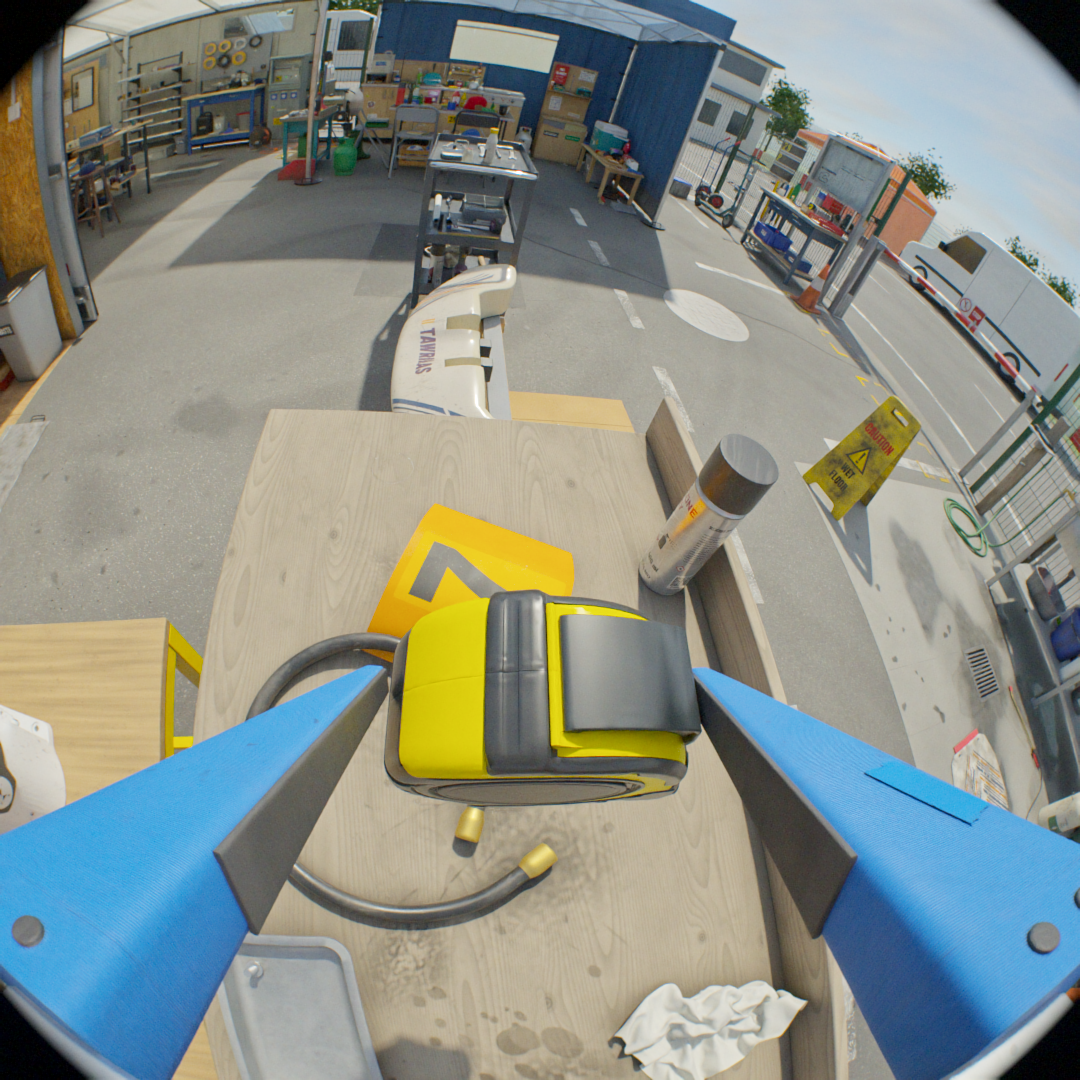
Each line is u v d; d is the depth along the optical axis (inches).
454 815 15.83
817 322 151.35
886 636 69.81
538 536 23.92
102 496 50.92
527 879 14.44
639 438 30.16
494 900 13.73
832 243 150.96
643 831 16.85
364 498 22.81
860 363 140.71
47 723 14.06
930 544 89.59
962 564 89.74
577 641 3.85
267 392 68.81
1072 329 194.59
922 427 127.69
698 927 14.72
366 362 77.69
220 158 151.25
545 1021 11.68
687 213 200.16
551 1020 11.74
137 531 50.04
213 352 71.71
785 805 2.33
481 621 4.07
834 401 114.05
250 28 157.91
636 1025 11.49
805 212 150.84
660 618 22.82
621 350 97.86
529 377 84.58
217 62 125.30
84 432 55.49
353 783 15.58
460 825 15.04
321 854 13.75
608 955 13.65
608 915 14.62
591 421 81.00
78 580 43.69
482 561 20.22
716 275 147.45
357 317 85.19
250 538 20.04
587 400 84.21
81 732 14.73
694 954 13.99
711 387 98.43
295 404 68.61
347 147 132.14
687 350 105.74
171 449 58.34
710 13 90.28
